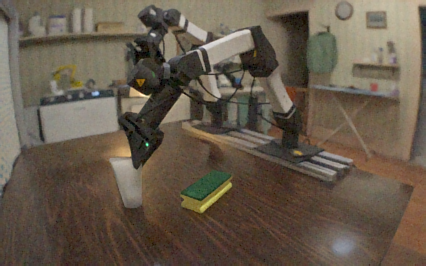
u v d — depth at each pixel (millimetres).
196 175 725
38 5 1950
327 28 3033
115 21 2525
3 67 774
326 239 401
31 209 495
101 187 641
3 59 772
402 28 2134
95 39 2438
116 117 2015
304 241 405
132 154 523
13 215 455
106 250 391
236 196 594
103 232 444
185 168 779
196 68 512
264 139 1004
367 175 645
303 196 570
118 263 361
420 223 1256
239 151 926
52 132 1698
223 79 2886
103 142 1080
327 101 3294
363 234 393
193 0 3066
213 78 1070
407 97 2279
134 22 2665
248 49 599
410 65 2165
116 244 411
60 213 496
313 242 399
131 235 441
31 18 1846
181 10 2996
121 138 1143
